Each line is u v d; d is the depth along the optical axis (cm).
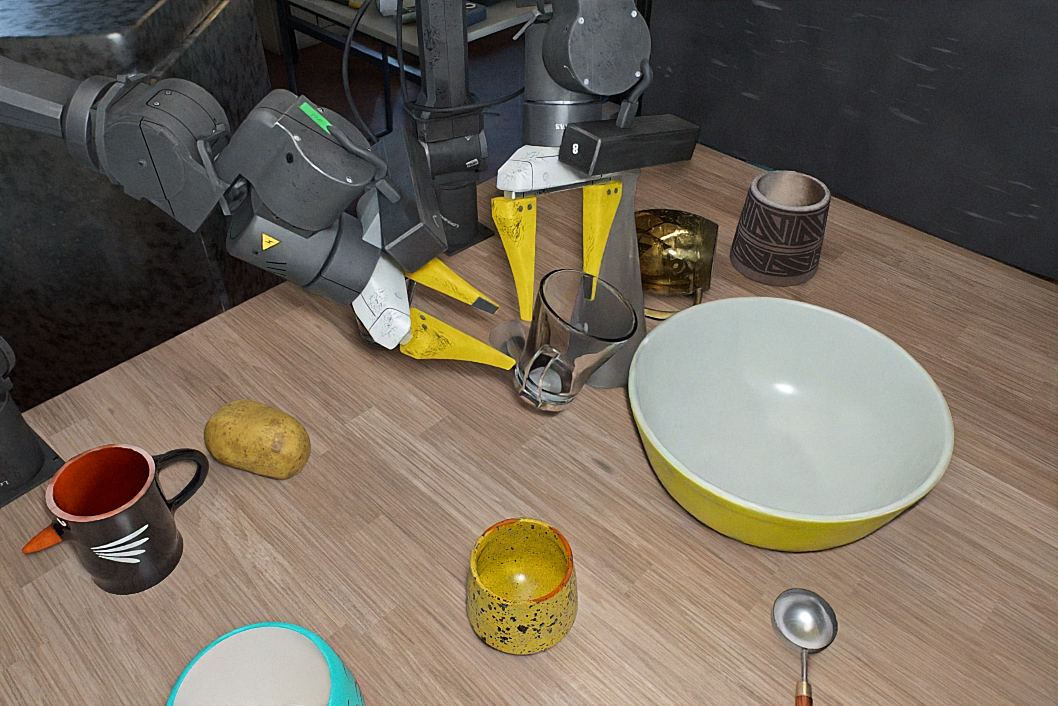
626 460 78.4
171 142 46.4
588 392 85.5
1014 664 62.9
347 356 89.7
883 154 108.5
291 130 45.7
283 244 50.5
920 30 98.0
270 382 86.5
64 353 182.9
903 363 72.7
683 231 91.4
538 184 58.4
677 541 71.4
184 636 64.5
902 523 72.9
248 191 52.8
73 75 144.5
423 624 65.4
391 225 49.2
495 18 201.3
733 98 120.1
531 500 74.8
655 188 117.2
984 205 101.7
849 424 77.2
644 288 95.3
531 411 83.4
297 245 50.9
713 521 65.1
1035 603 66.9
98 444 79.8
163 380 86.7
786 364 80.6
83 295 172.1
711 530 72.3
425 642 64.2
